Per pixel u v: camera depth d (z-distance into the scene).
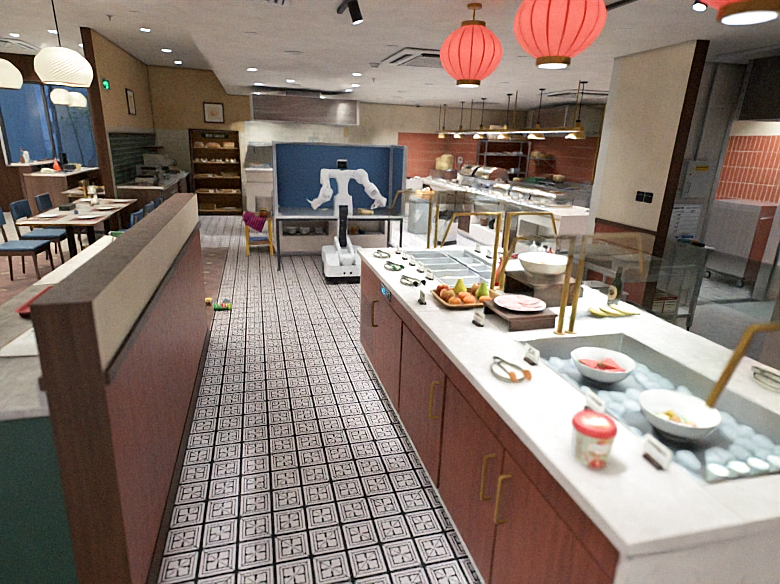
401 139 11.736
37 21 6.401
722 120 5.065
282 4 3.130
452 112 11.865
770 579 1.273
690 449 1.606
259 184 8.809
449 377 2.124
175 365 2.662
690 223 5.332
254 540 2.193
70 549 1.655
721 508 1.194
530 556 1.533
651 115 4.289
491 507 1.781
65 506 1.608
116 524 1.618
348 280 6.021
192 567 2.053
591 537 1.242
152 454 2.051
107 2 5.222
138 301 1.922
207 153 10.720
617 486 1.251
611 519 1.141
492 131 8.549
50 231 6.161
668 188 4.184
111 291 1.582
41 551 1.631
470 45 2.906
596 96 7.929
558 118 9.797
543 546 1.457
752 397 1.733
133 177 8.334
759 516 1.176
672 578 1.173
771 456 1.496
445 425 2.194
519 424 1.505
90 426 1.502
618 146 4.679
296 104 8.619
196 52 8.128
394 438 2.960
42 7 5.626
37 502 1.580
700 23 3.361
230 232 8.988
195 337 3.505
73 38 7.466
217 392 3.420
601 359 2.119
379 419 3.155
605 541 1.192
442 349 2.106
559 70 5.498
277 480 2.570
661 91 4.180
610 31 3.624
